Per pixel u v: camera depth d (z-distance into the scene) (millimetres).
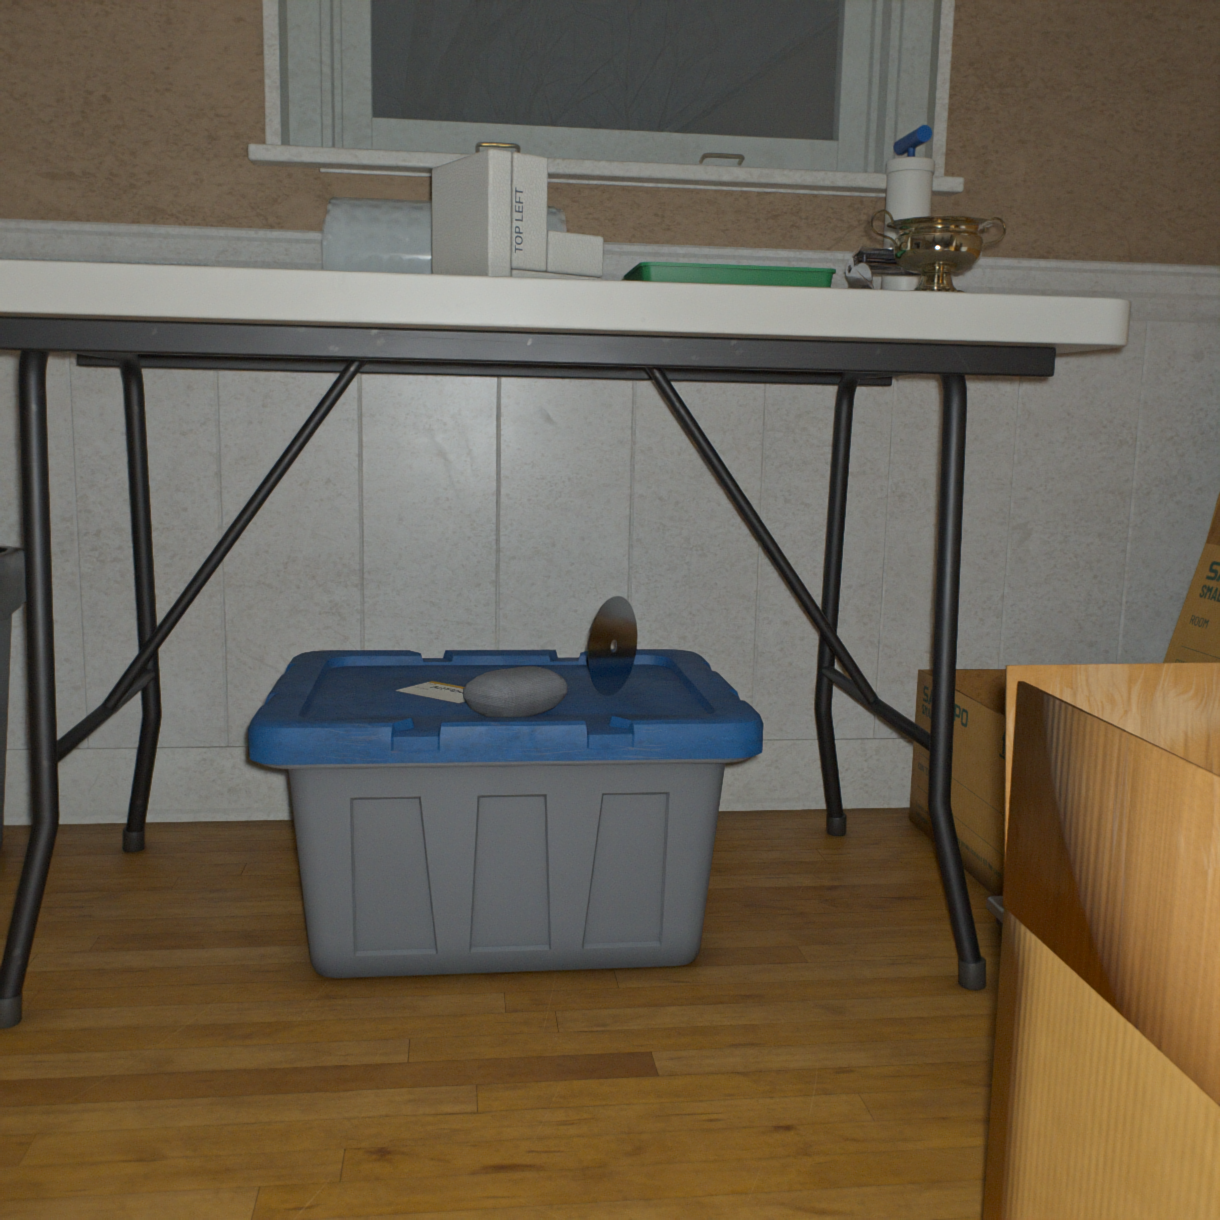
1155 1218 619
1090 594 1946
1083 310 1166
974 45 1797
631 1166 1000
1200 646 1766
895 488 1878
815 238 1814
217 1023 1217
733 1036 1213
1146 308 1874
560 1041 1196
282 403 1747
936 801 1317
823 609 1711
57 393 1708
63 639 1763
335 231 1730
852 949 1418
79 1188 957
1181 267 1857
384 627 1817
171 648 1784
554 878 1313
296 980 1312
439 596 1819
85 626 1764
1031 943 755
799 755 1915
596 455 1814
